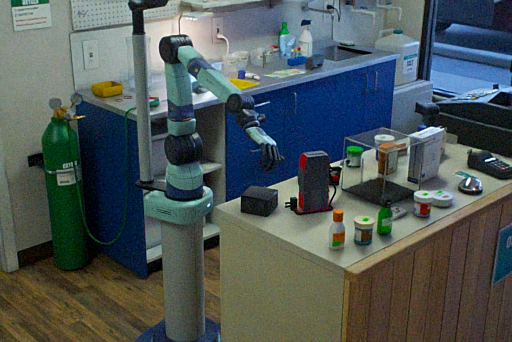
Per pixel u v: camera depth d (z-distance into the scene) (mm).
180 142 2729
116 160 3693
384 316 2295
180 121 2720
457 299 2625
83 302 3584
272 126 4112
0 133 3595
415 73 5322
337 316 2171
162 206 2799
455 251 2509
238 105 2448
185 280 2930
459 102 3071
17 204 3783
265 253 2345
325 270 2158
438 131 2685
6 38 3494
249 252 2406
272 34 4711
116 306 3552
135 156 3550
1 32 3469
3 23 3463
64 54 3728
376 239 2264
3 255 3819
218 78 2518
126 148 3553
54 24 3644
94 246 4116
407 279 2332
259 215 2418
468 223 2517
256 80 4064
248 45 4591
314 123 4362
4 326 3391
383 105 4804
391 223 2293
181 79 2684
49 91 3728
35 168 3797
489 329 2899
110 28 3867
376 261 2132
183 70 2693
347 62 4481
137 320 3440
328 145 4517
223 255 2518
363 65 4493
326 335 2230
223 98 2497
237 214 2427
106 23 3826
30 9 3533
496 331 2954
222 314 2619
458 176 2752
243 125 2445
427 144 2651
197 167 2800
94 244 4110
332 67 4359
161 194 2850
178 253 2883
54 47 3679
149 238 3850
